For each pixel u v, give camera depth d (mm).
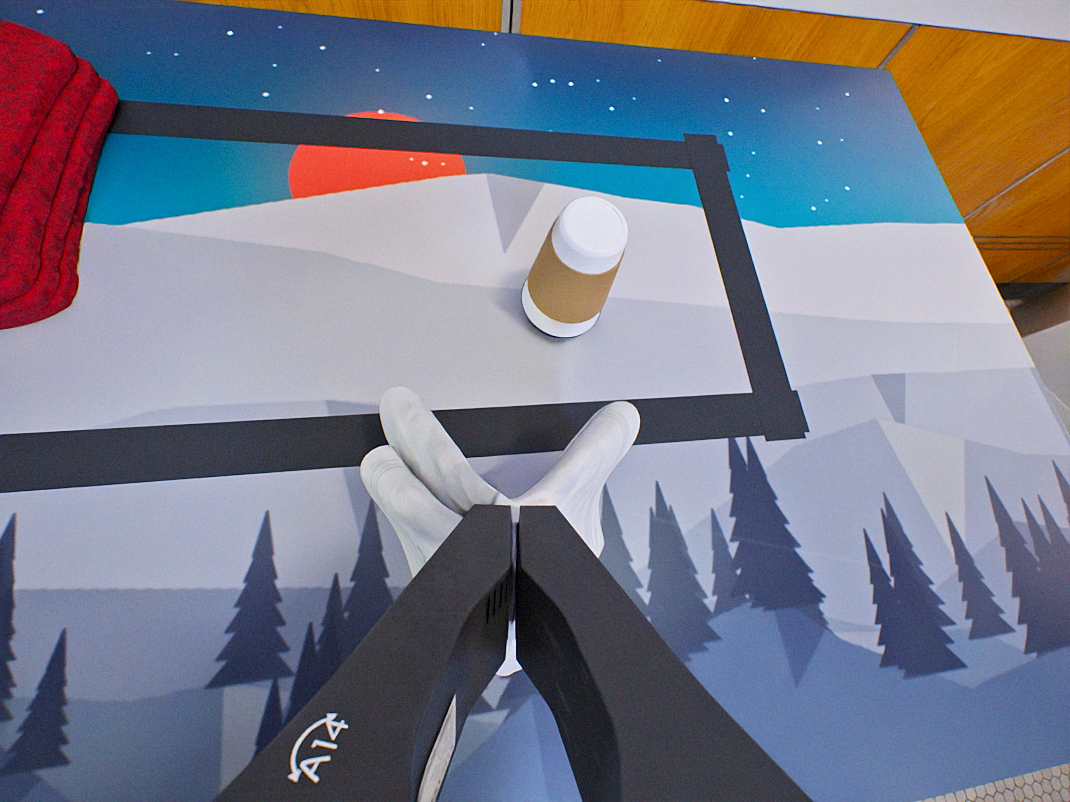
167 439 279
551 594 75
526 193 388
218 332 306
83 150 313
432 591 74
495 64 436
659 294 374
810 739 278
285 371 305
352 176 366
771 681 286
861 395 371
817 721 282
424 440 169
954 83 690
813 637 299
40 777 219
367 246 347
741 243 407
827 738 280
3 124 282
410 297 338
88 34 374
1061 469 377
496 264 359
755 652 290
